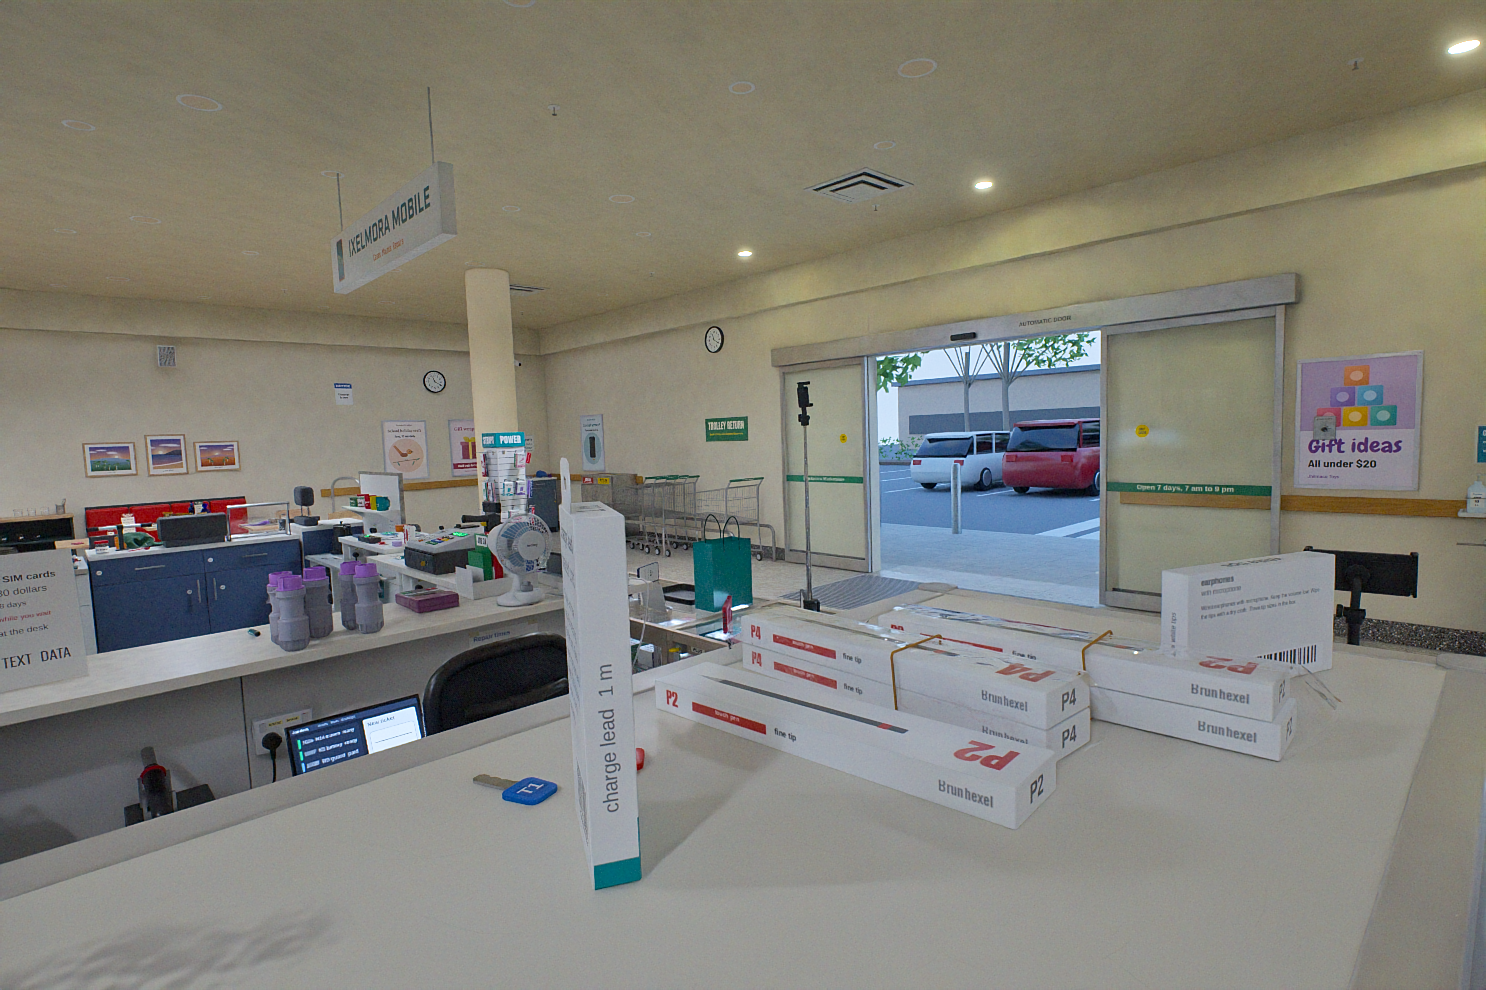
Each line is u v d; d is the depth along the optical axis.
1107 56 3.808
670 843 0.348
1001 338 6.641
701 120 4.410
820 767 0.421
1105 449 6.096
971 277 6.918
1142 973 0.256
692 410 9.989
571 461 12.353
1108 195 5.871
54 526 8.555
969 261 6.770
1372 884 0.299
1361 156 4.760
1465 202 4.536
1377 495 4.947
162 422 9.210
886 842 0.342
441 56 3.576
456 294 9.314
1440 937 0.265
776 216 6.431
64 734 1.499
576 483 12.296
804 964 0.266
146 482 9.124
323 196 5.509
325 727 1.655
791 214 6.387
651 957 0.272
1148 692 0.448
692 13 3.287
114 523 8.839
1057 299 6.363
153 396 9.140
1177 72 4.012
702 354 9.749
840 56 3.712
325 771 0.434
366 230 4.616
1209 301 5.422
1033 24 3.477
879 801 0.380
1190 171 5.452
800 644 0.547
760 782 0.405
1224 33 3.620
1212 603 0.501
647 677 0.582
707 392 9.739
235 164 4.833
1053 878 0.311
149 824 0.379
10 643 1.428
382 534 5.001
